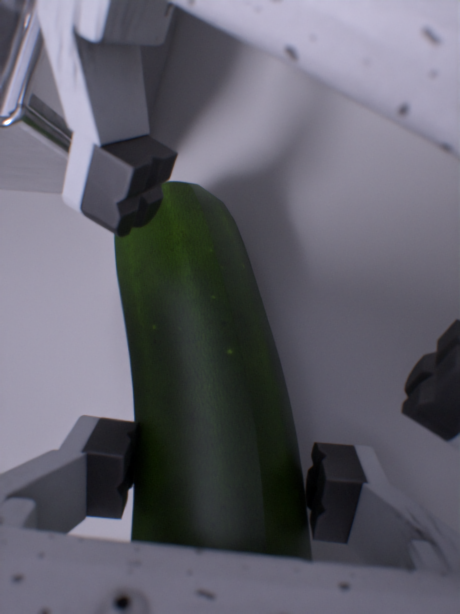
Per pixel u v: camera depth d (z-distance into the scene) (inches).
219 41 7.06
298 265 6.04
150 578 2.44
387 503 3.75
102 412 6.41
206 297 4.60
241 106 6.73
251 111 6.67
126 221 3.83
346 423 5.50
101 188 3.62
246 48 6.90
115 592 2.29
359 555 4.07
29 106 4.07
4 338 7.11
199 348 4.44
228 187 6.53
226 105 6.81
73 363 6.68
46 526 3.73
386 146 6.01
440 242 5.60
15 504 3.21
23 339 7.00
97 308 6.75
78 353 6.69
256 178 6.44
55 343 6.83
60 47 3.16
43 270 7.15
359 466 4.22
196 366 4.40
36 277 7.16
